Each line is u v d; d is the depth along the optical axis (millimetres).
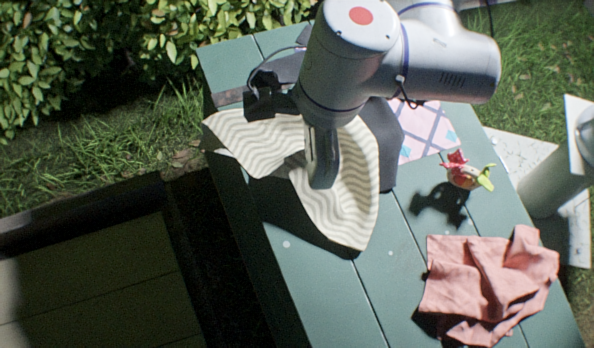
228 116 1072
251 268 1385
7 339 1363
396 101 1136
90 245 1492
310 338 940
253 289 1528
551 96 1896
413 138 1107
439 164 1027
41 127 1645
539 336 977
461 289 972
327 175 815
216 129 1068
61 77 1467
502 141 1780
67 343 1383
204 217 1592
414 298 985
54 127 1650
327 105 749
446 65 695
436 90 715
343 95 722
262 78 1110
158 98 1650
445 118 1134
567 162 1425
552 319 993
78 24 1451
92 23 1368
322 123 796
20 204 1544
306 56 718
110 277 1465
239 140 1064
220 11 1484
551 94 1900
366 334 952
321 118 786
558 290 1017
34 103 1534
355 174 1048
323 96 735
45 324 1394
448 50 695
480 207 1067
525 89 1892
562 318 995
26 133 1632
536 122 1842
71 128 1654
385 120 1101
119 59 1764
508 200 1079
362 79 692
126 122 1680
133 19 1360
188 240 1557
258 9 1456
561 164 1453
